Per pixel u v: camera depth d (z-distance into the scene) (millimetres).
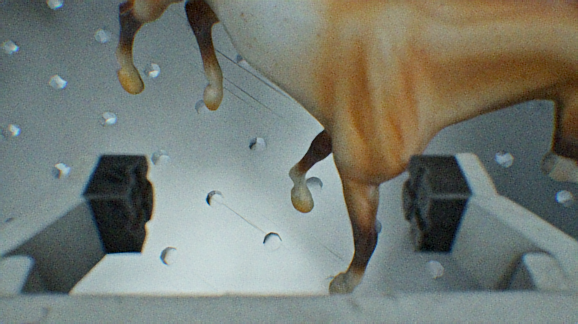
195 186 347
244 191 346
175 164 351
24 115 359
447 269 334
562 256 86
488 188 102
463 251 107
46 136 355
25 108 361
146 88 367
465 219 103
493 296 70
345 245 337
